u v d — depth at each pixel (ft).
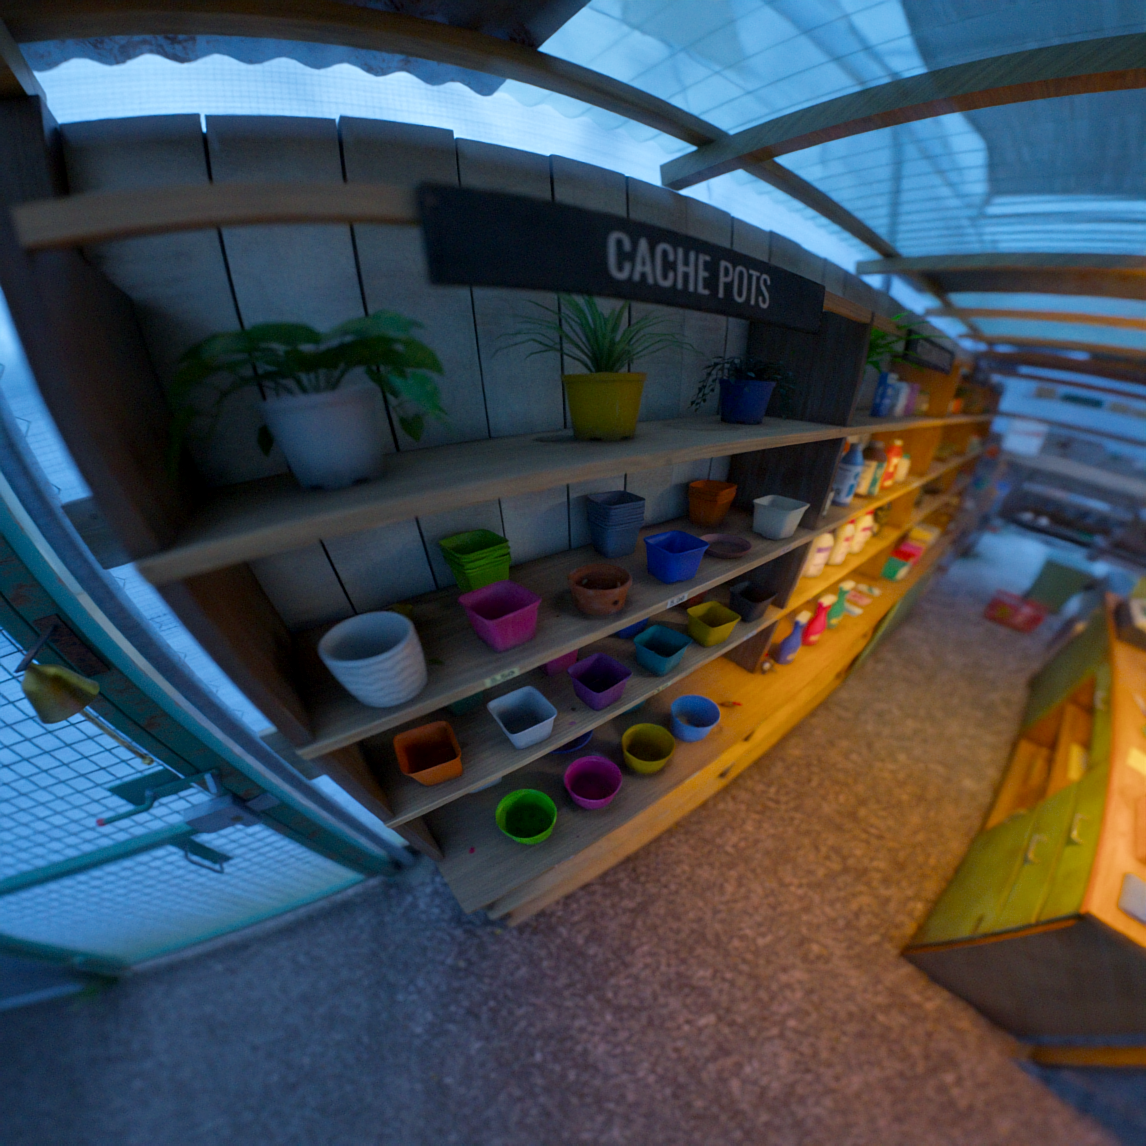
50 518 1.210
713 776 4.191
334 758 1.456
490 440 1.928
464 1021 2.779
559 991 3.102
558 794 2.975
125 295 0.863
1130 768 2.112
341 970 3.208
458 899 2.216
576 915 3.928
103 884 2.133
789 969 3.036
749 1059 2.200
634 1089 2.061
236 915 3.280
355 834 4.939
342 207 0.611
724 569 2.413
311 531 0.961
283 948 3.358
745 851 4.502
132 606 1.616
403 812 1.910
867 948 3.057
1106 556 8.336
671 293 1.118
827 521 3.108
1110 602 4.472
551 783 3.072
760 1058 2.185
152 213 0.439
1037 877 2.118
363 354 1.093
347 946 3.489
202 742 2.100
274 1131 1.391
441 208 0.681
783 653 4.084
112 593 1.507
